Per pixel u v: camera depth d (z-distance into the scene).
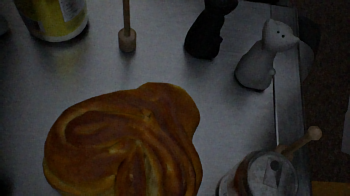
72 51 0.461
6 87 0.431
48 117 0.425
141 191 0.367
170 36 0.493
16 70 0.440
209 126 0.451
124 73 0.460
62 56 0.456
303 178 0.446
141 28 0.490
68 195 0.381
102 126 0.383
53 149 0.371
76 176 0.364
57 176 0.367
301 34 0.730
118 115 0.389
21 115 0.421
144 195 0.368
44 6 0.388
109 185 0.374
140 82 0.459
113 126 0.382
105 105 0.398
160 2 0.512
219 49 0.477
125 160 0.377
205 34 0.450
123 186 0.368
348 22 1.675
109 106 0.398
